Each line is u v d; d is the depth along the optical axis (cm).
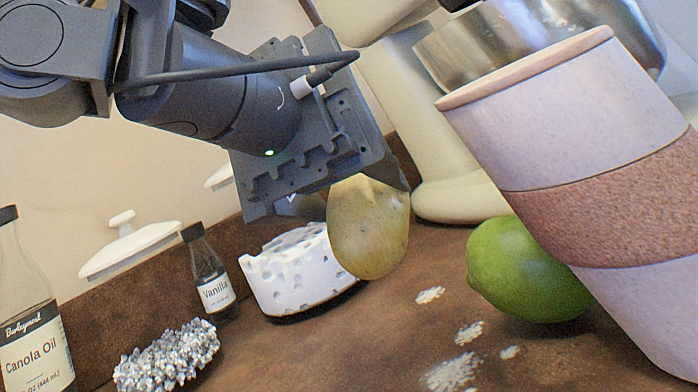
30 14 20.2
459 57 43.3
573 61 19.5
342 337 35.8
